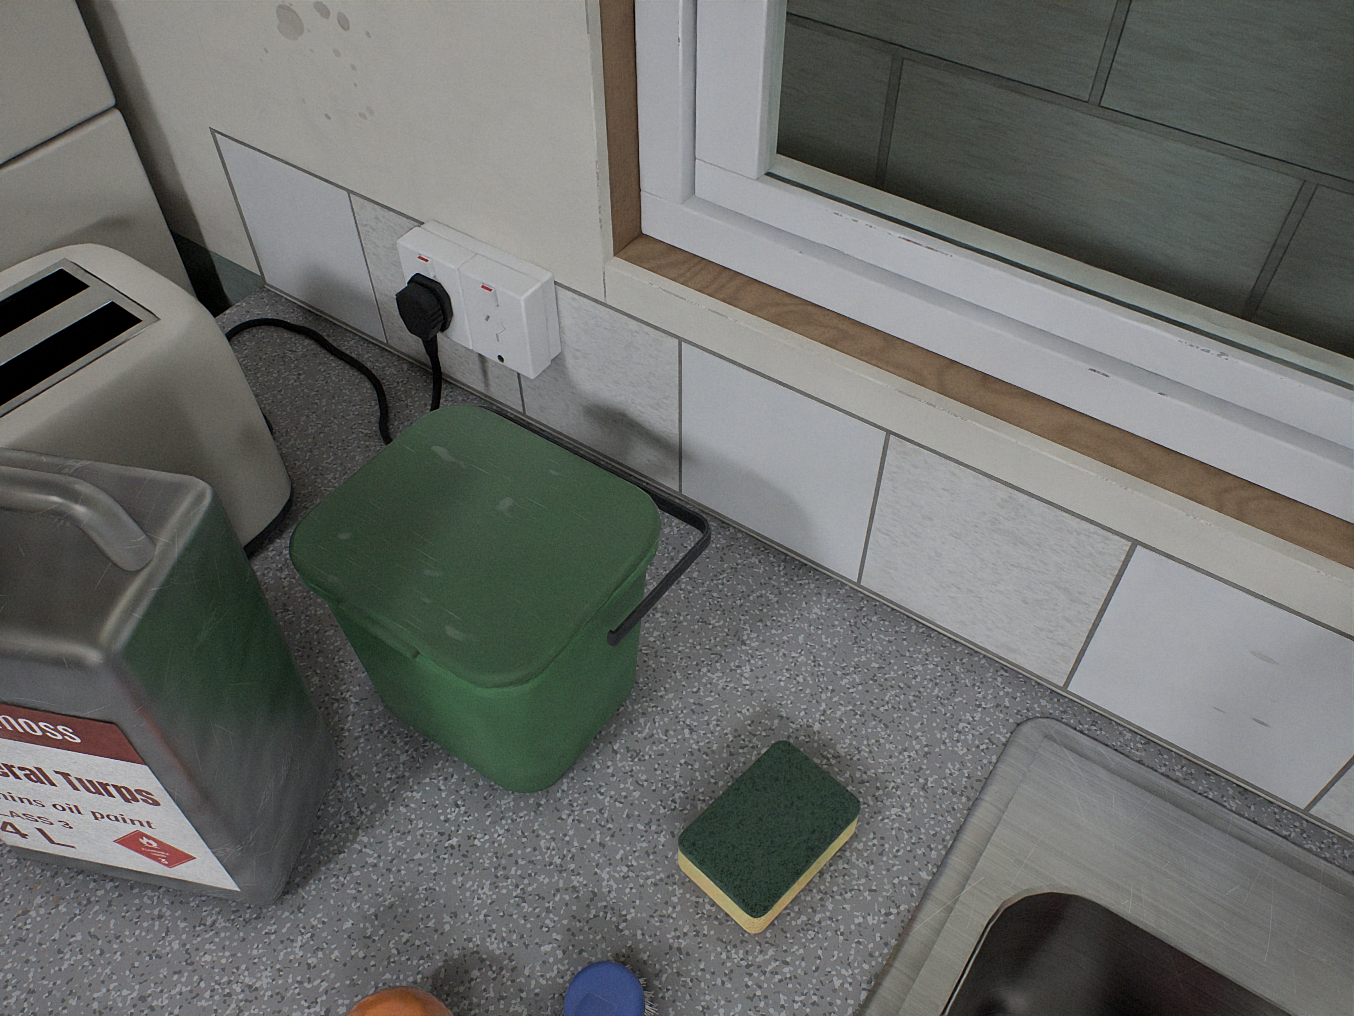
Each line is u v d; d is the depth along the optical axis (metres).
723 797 0.651
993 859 0.656
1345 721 0.609
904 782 0.692
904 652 0.754
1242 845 0.661
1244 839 0.663
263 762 0.590
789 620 0.772
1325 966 0.615
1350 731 0.612
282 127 0.841
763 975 0.616
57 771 0.534
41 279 0.719
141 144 0.986
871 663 0.749
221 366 0.720
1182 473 0.603
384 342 0.959
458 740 0.670
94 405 0.652
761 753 0.705
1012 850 0.660
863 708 0.726
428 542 0.611
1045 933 0.682
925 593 0.749
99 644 0.447
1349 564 0.561
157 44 0.868
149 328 0.686
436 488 0.637
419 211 0.808
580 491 0.635
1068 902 0.654
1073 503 0.624
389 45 0.712
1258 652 0.614
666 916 0.638
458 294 0.781
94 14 0.893
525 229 0.750
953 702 0.729
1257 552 0.573
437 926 0.635
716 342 0.711
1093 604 0.664
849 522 0.748
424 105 0.729
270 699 0.588
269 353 0.958
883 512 0.721
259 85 0.823
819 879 0.651
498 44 0.655
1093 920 0.654
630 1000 0.574
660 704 0.729
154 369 0.674
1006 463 0.634
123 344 0.676
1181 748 0.701
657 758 0.703
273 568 0.805
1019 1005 0.753
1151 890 0.644
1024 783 0.688
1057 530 0.643
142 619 0.465
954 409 0.636
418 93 0.725
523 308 0.748
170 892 0.648
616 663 0.676
